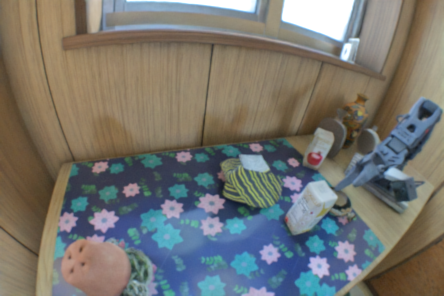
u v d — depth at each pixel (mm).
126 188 342
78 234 245
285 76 430
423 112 252
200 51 333
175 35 275
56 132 327
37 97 268
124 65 303
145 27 376
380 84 586
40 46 218
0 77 194
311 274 231
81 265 134
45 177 352
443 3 240
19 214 227
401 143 256
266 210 336
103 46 266
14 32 178
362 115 458
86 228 258
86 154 388
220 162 436
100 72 294
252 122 493
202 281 221
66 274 128
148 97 360
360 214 334
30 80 243
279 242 281
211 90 397
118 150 413
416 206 350
